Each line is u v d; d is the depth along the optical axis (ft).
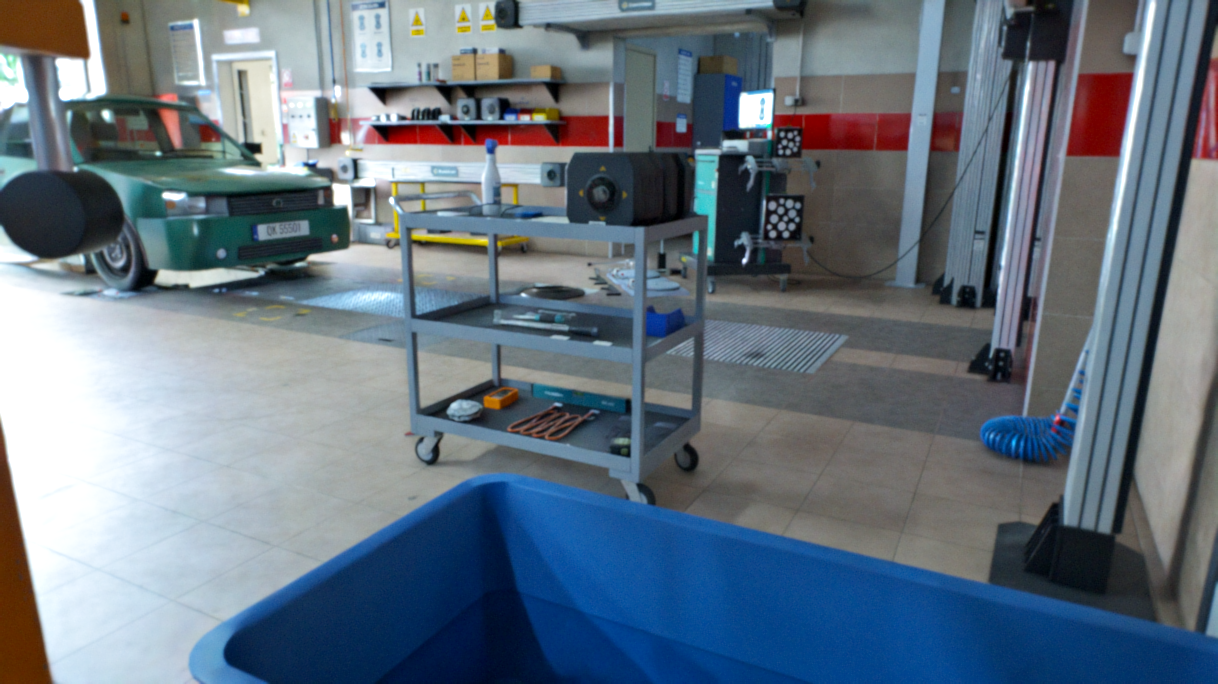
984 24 17.889
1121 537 7.456
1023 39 11.397
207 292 19.044
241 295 18.725
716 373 12.693
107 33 32.044
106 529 7.416
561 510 2.943
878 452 9.474
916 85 19.745
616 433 8.373
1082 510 6.417
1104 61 9.321
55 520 7.581
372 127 27.895
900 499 8.214
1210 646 2.071
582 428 8.583
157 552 7.011
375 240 28.243
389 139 28.598
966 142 18.561
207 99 32.530
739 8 20.002
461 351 13.880
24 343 14.128
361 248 27.205
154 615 6.081
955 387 12.077
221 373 12.425
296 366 12.853
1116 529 6.338
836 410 10.968
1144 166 5.725
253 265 23.314
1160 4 5.485
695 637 2.775
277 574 6.674
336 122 29.586
